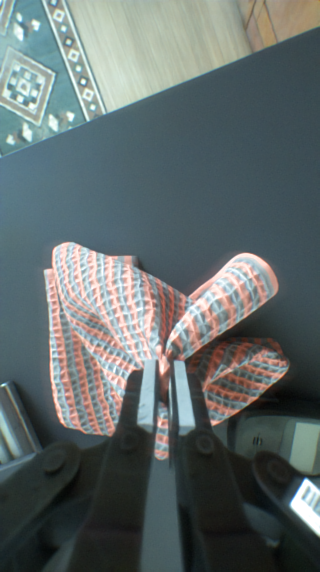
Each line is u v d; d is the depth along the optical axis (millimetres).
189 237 172
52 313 164
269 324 176
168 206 170
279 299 174
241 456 61
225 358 124
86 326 159
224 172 168
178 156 167
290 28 771
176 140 167
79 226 172
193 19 975
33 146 168
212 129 166
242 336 177
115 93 999
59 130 1008
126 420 70
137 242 172
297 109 164
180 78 992
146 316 110
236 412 158
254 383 147
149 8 973
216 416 145
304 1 693
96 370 172
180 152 167
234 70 163
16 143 1013
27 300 176
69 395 161
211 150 167
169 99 165
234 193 169
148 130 166
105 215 171
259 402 157
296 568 50
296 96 164
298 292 174
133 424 68
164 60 988
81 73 990
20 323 178
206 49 983
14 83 995
